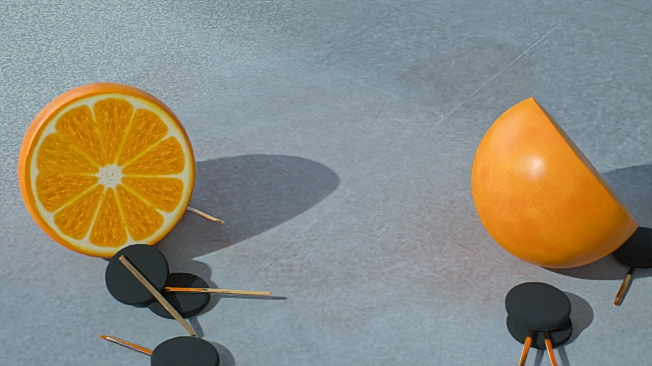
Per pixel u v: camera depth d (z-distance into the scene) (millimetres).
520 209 701
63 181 717
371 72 926
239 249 763
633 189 819
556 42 966
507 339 706
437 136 863
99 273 743
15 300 723
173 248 763
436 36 970
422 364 689
